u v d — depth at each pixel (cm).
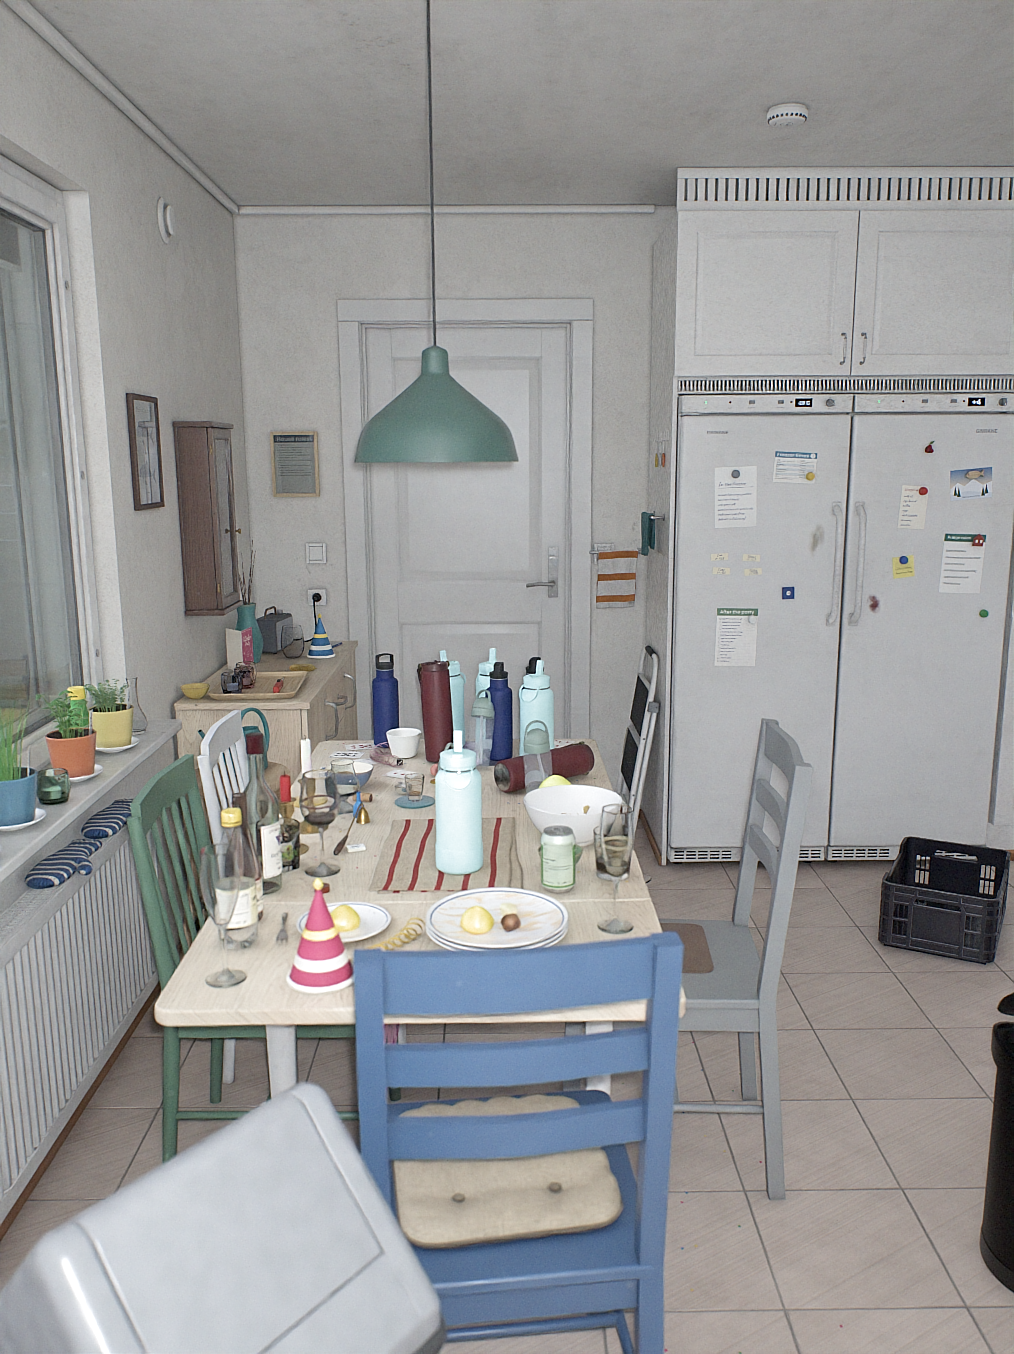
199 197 380.9
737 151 354.6
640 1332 151.9
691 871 418.4
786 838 216.8
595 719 471.7
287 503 451.7
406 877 213.5
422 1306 116.1
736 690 402.8
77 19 245.8
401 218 430.0
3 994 205.5
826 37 258.8
